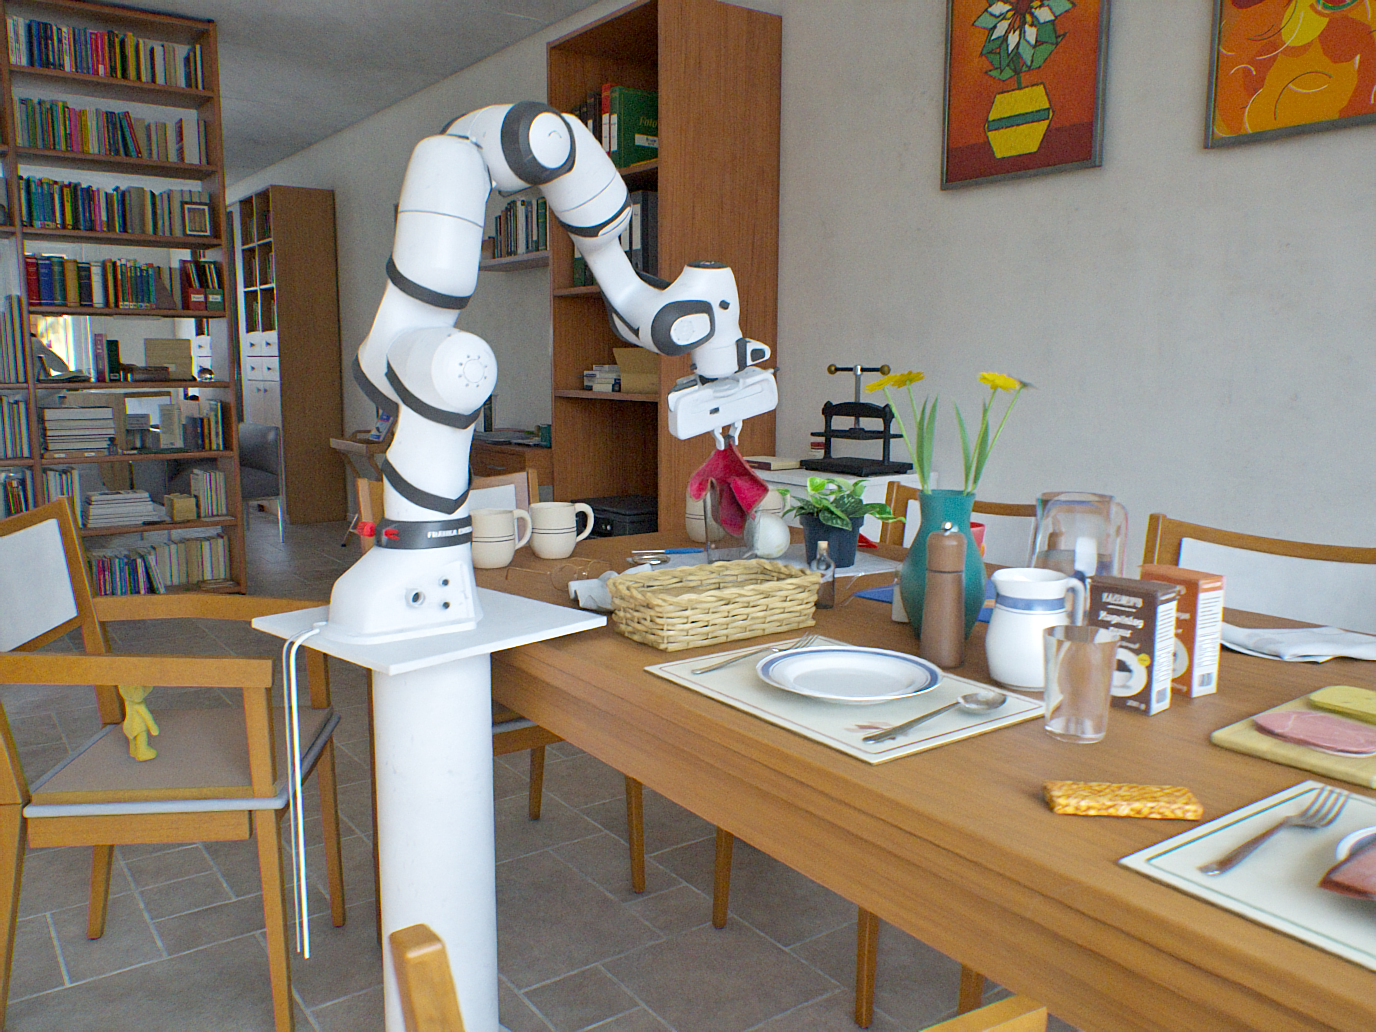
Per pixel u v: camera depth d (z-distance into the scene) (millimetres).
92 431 4950
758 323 3856
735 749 1138
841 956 2121
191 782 1765
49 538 1992
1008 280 3094
